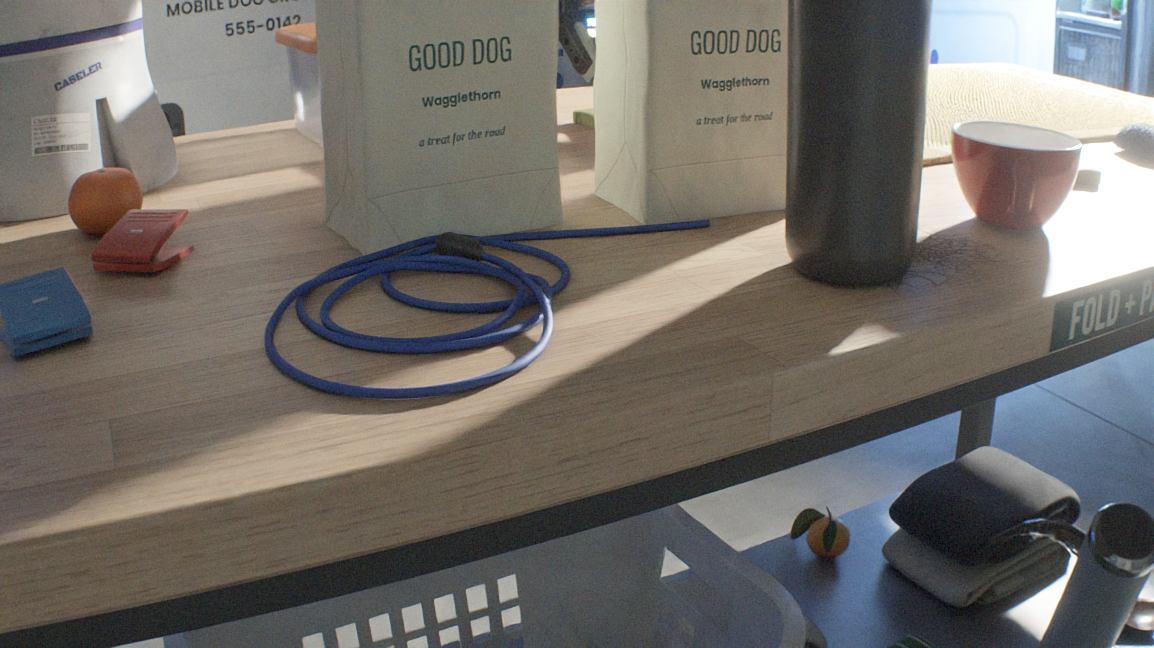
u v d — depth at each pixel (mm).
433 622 987
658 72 598
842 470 2188
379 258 567
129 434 374
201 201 703
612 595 1038
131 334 470
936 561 1243
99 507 323
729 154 635
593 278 535
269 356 445
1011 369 560
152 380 421
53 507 321
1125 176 768
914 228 516
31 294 460
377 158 558
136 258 545
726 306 496
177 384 417
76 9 672
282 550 346
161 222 570
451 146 582
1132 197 704
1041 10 5232
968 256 567
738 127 632
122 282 542
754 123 636
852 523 1407
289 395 408
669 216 627
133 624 363
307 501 345
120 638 362
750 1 611
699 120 621
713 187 637
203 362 439
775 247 582
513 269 525
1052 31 5191
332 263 565
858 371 449
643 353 445
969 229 617
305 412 394
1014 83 1208
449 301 507
